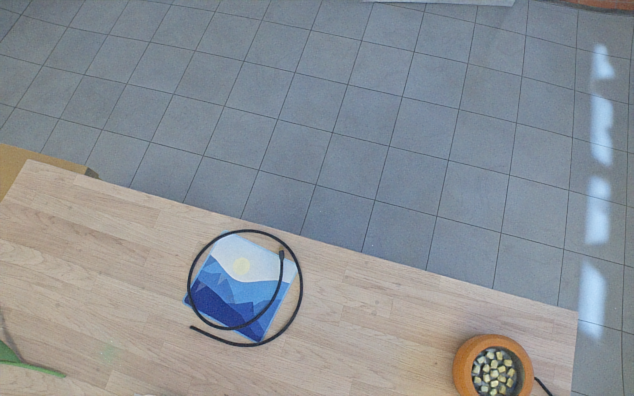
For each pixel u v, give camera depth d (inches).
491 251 69.09
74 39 89.09
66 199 36.77
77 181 37.36
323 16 88.13
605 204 71.17
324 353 31.46
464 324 31.82
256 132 78.74
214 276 33.80
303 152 76.89
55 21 91.19
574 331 31.22
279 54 84.99
